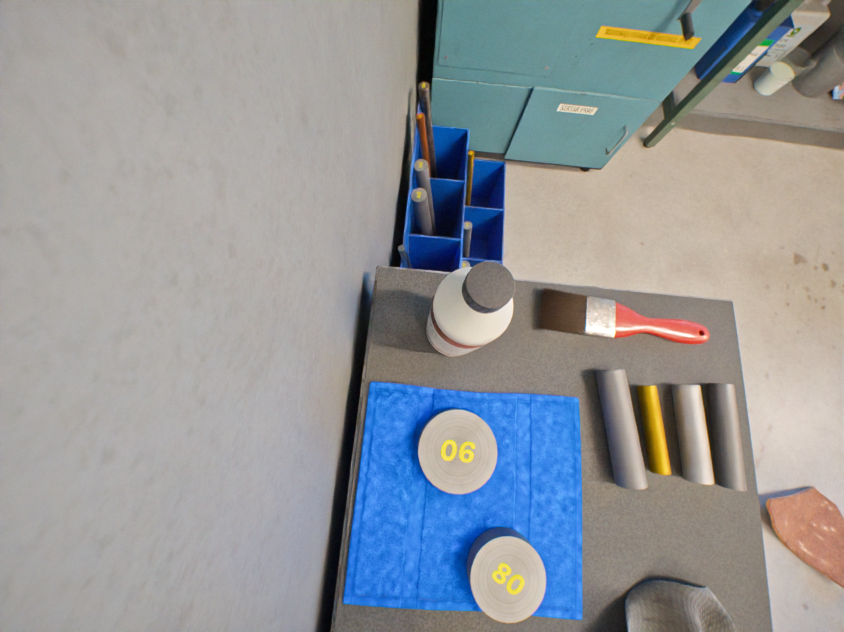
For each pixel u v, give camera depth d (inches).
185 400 4.37
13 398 2.40
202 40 4.01
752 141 62.19
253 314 6.02
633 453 13.55
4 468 2.38
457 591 13.14
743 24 46.97
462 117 48.84
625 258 55.53
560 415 14.88
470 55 39.31
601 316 15.53
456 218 45.14
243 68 4.94
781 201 59.17
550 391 15.27
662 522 14.07
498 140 52.73
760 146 61.97
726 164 60.72
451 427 13.95
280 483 8.15
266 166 5.97
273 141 6.14
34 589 2.64
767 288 54.97
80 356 2.90
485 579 12.51
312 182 8.44
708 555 13.80
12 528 2.45
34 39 2.30
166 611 4.30
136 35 3.12
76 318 2.83
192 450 4.60
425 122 37.03
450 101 46.24
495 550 12.75
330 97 9.20
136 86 3.18
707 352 15.91
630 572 13.58
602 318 15.51
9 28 2.15
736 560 13.77
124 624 3.61
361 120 13.44
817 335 53.23
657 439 14.17
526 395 15.05
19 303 2.39
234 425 5.70
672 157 60.71
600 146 51.03
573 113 45.51
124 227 3.22
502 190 46.20
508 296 8.43
